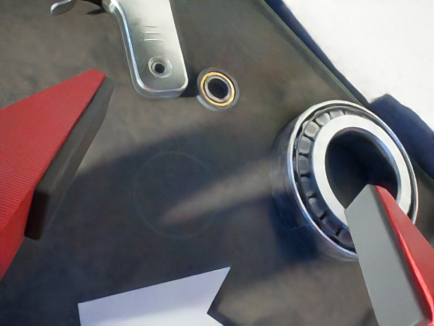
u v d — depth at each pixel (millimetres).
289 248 300
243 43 339
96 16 287
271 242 295
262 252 290
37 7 270
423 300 64
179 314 251
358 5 331
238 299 272
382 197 83
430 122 366
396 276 69
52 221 237
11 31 258
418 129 378
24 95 250
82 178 251
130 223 256
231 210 289
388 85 365
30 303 220
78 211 244
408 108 369
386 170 334
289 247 301
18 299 218
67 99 62
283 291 288
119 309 237
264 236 294
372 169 345
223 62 324
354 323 306
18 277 221
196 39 319
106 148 263
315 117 313
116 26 292
